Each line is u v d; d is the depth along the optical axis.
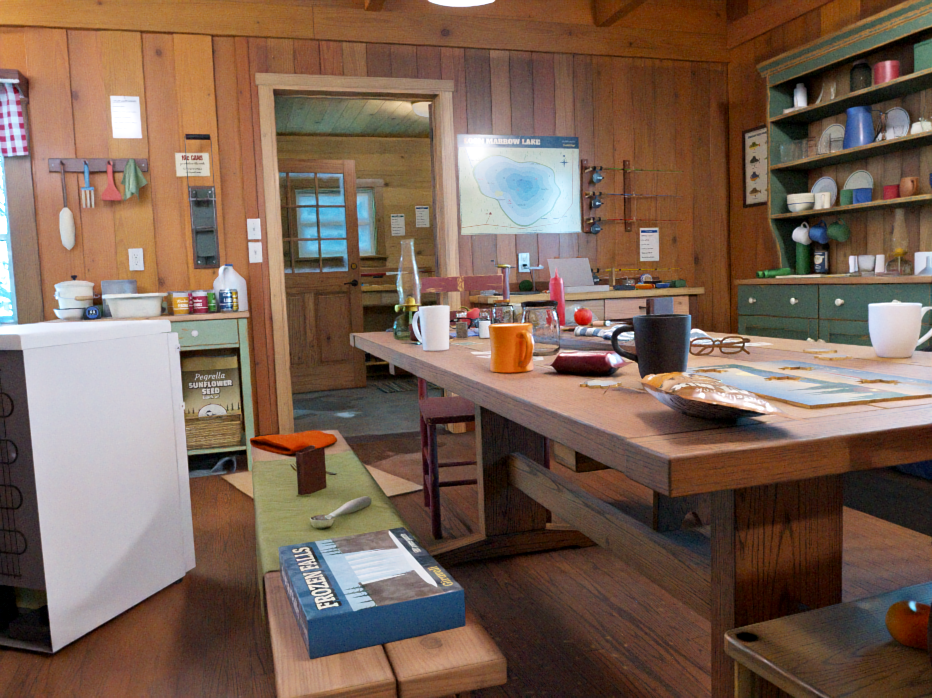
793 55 3.971
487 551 2.468
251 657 1.894
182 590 2.337
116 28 3.862
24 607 2.205
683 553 1.529
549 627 1.996
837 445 0.780
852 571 2.272
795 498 1.223
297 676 0.934
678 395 0.787
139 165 3.954
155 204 4.026
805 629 0.989
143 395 2.249
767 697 1.237
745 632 0.988
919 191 3.637
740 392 0.832
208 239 4.083
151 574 2.270
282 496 1.743
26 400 1.859
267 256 4.202
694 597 1.475
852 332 3.504
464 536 2.518
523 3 4.536
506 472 2.474
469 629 1.042
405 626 1.019
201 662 1.877
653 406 0.994
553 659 1.827
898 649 0.925
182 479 2.413
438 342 1.904
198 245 4.070
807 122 4.287
